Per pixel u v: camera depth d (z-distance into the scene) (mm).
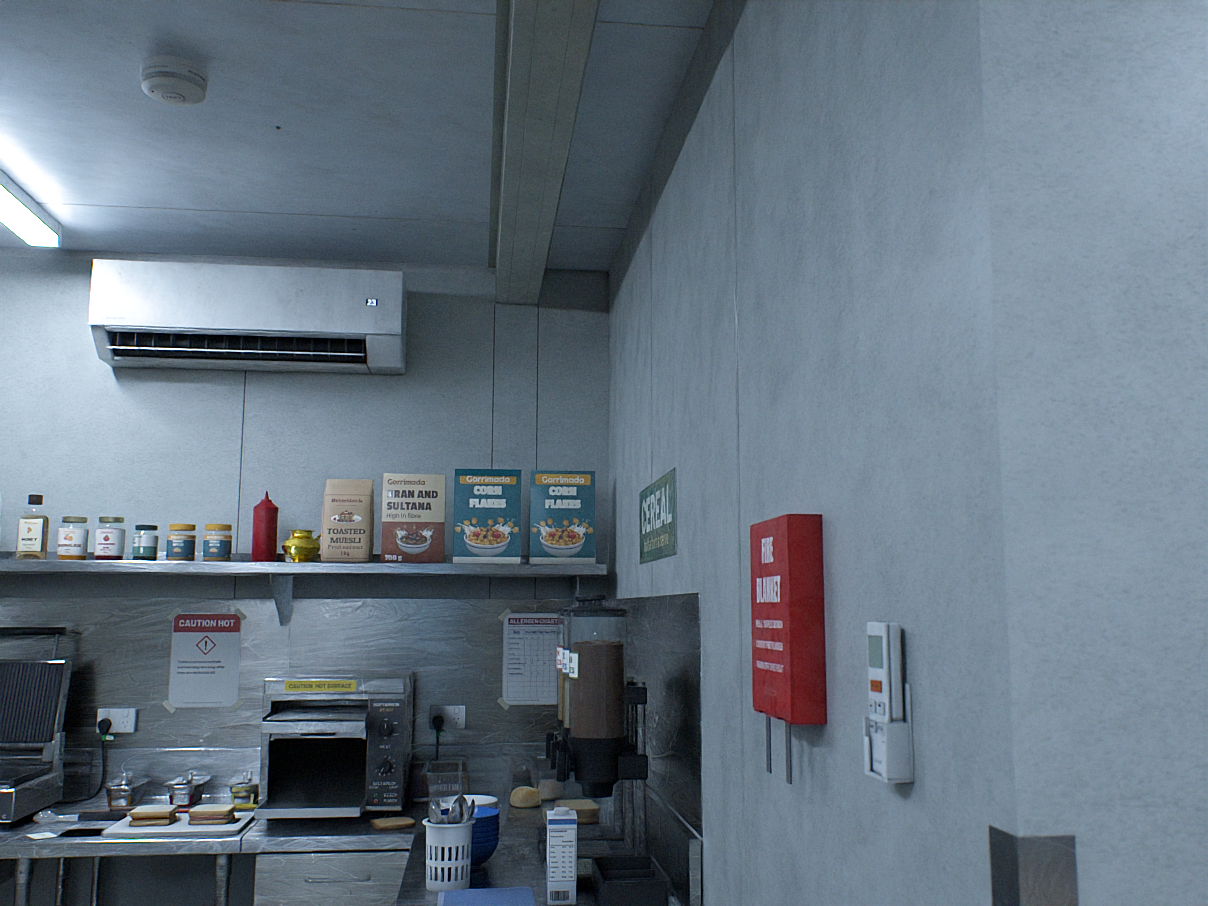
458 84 2550
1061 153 1001
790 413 1602
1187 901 920
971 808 996
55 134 2819
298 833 2941
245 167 3030
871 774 1165
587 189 3185
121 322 3494
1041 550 947
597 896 2230
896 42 1214
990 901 956
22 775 3091
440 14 2250
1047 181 996
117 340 3523
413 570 3450
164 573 3507
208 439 3701
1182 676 947
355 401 3778
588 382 3888
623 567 3410
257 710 3599
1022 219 987
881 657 1154
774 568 1494
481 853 2529
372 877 2907
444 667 3690
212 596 3633
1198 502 971
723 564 2021
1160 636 949
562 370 3882
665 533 2631
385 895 2905
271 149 2911
